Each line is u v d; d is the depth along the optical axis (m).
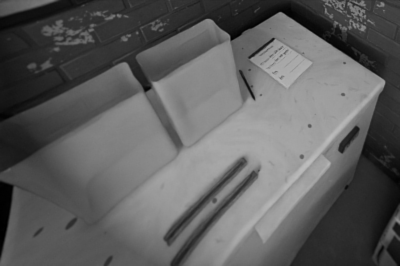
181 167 0.739
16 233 0.685
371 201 1.400
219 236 0.625
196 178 0.717
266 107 0.874
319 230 1.314
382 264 1.161
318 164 0.756
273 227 0.650
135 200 0.685
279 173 0.723
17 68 0.730
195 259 0.603
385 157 1.426
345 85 0.933
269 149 0.772
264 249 0.817
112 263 0.619
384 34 1.059
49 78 0.785
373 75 0.963
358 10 1.099
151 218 0.657
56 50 0.763
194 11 1.023
